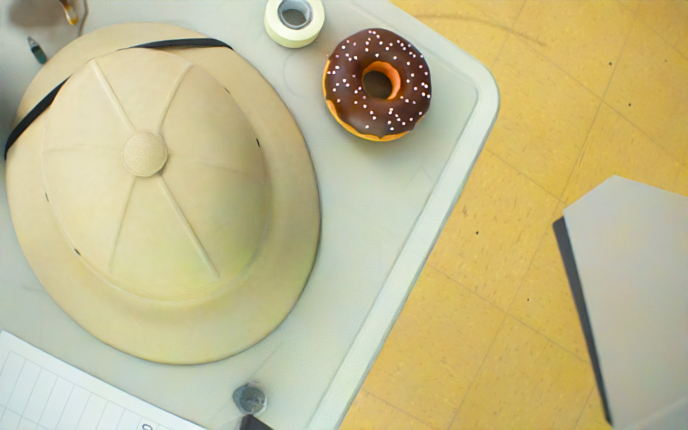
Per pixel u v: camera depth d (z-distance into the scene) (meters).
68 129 0.397
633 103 1.534
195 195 0.404
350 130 0.554
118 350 0.502
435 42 0.605
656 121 1.545
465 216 1.383
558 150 1.461
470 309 1.355
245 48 0.562
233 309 0.497
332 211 0.559
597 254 0.053
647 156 1.521
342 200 0.562
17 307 0.487
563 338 1.396
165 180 0.398
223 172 0.416
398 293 0.561
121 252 0.401
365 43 0.544
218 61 0.526
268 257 0.508
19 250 0.494
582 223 0.059
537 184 1.435
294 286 0.526
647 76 1.559
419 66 0.554
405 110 0.542
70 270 0.472
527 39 1.487
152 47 0.501
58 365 0.487
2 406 0.471
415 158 0.583
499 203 1.406
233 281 0.482
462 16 1.455
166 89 0.411
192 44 0.520
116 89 0.403
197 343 0.496
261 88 0.539
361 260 0.558
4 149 0.502
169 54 0.444
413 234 0.573
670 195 0.051
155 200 0.396
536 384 1.365
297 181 0.530
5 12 0.517
